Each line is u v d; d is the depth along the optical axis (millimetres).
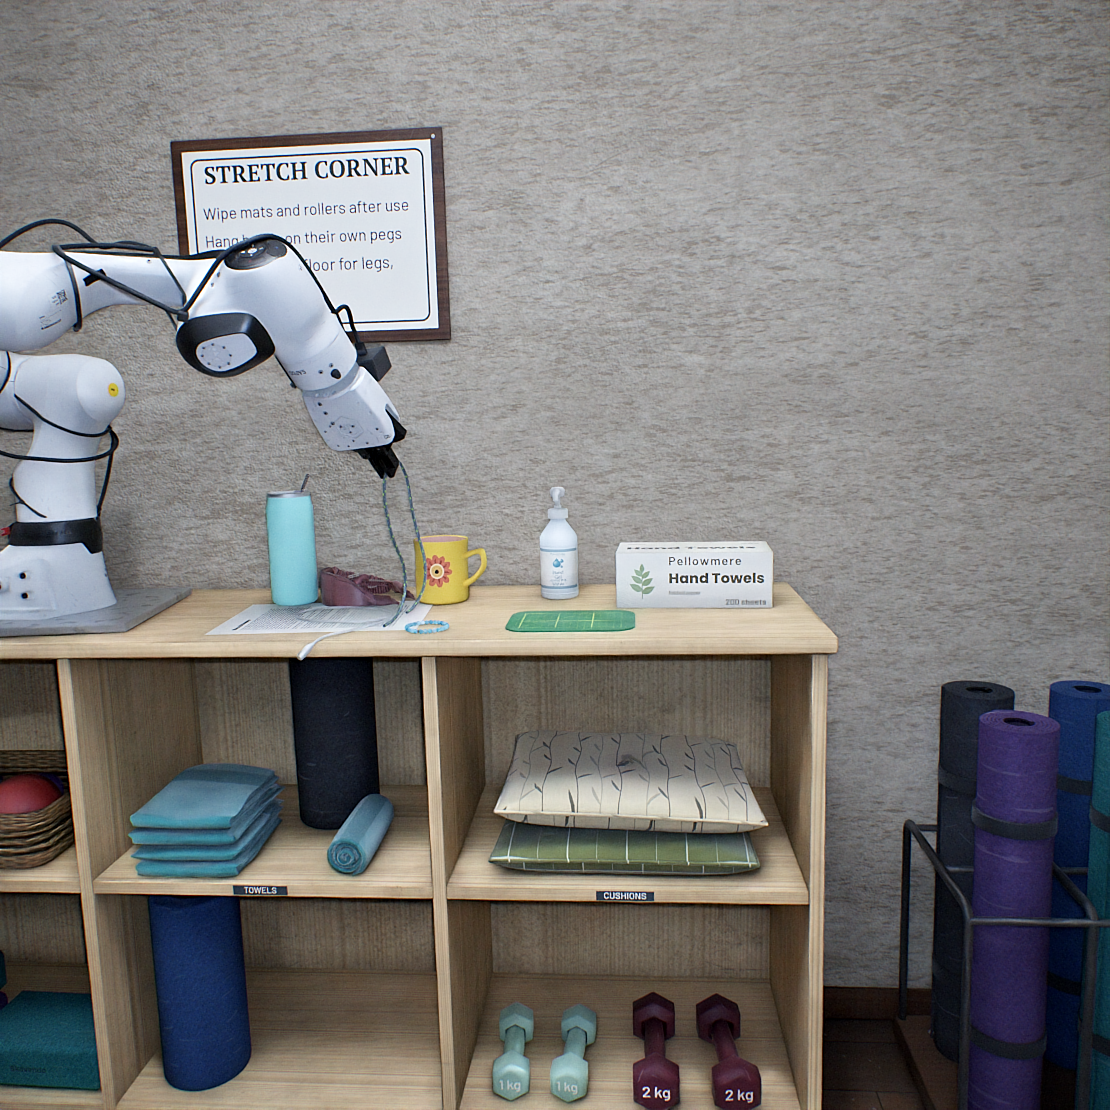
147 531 1688
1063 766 1461
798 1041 1397
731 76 1500
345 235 1576
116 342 1643
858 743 1638
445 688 1347
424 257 1571
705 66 1501
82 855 1369
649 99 1515
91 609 1451
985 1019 1368
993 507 1562
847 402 1557
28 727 1749
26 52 1585
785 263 1534
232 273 1066
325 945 1764
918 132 1489
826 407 1561
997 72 1467
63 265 1093
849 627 1610
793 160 1510
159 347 1638
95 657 1303
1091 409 1527
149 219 1608
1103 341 1511
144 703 1528
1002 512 1562
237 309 1091
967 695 1477
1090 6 1443
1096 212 1484
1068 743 1451
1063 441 1538
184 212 1594
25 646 1308
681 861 1318
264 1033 1586
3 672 1738
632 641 1236
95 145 1598
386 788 1689
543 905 1716
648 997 1542
